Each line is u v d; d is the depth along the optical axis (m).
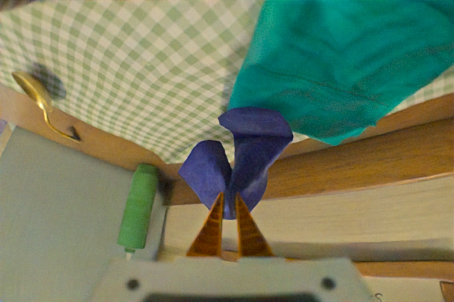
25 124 0.333
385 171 0.226
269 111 0.198
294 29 0.120
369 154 0.248
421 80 0.138
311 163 0.305
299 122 0.227
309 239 0.294
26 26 0.135
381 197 0.245
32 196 0.347
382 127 0.231
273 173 0.349
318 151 0.304
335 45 0.132
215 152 0.235
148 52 0.170
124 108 0.256
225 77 0.191
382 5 0.092
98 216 0.445
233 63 0.174
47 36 0.149
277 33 0.123
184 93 0.219
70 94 0.234
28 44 0.151
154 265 0.094
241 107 0.195
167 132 0.306
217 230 0.148
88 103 0.251
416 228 0.200
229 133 0.290
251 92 0.186
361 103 0.178
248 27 0.140
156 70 0.188
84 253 0.399
